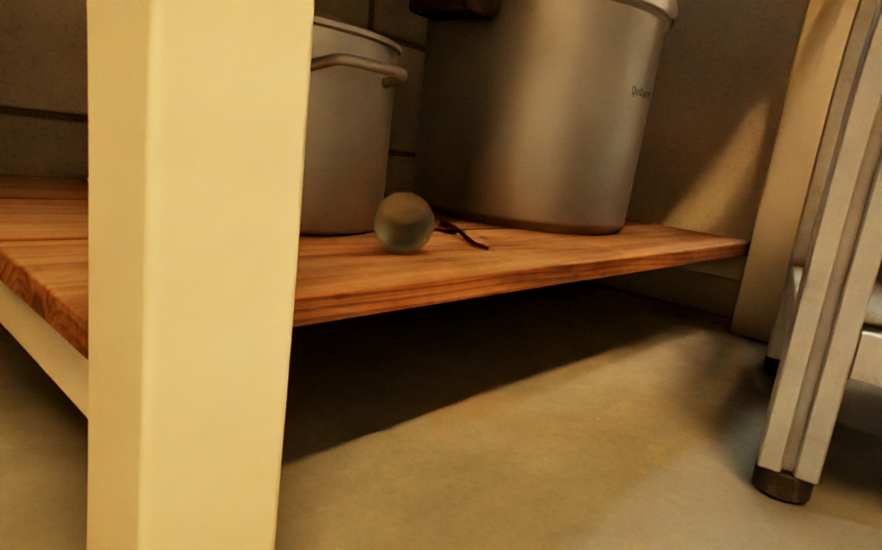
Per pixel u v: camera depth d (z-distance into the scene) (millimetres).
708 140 1046
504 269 475
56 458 395
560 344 768
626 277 1151
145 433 217
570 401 591
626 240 765
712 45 1031
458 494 410
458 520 382
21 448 402
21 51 732
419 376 604
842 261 422
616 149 748
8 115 737
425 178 804
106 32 211
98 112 222
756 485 468
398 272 416
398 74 485
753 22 986
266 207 229
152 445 218
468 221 760
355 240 520
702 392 664
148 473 220
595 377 666
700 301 1061
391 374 600
